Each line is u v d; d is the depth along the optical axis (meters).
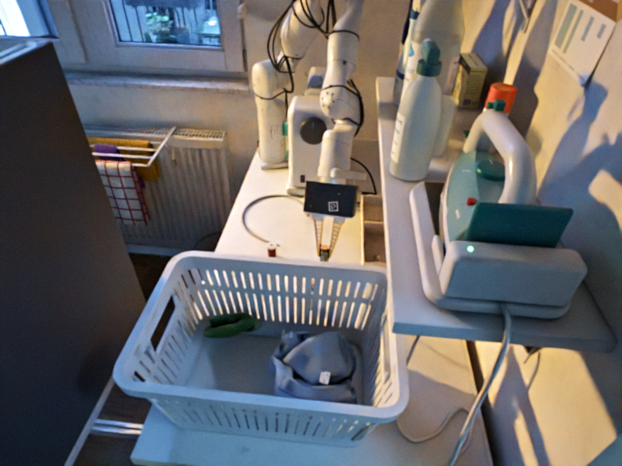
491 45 0.955
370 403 0.726
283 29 1.107
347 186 0.954
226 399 0.577
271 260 0.794
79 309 0.670
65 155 0.606
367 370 0.795
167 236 1.985
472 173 0.540
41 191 0.564
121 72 1.695
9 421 0.541
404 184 0.697
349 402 0.729
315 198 0.976
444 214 0.559
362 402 0.782
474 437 0.739
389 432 0.743
